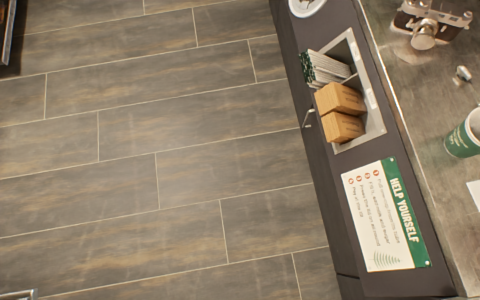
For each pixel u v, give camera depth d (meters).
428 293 0.607
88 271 1.480
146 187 1.600
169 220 1.541
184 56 1.849
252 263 1.461
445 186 0.603
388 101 0.703
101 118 1.738
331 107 0.763
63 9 2.002
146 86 1.793
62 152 1.682
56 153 1.681
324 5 0.864
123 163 1.647
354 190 0.747
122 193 1.595
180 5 1.974
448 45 0.704
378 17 0.737
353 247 0.740
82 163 1.657
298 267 1.448
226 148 1.651
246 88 1.762
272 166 1.609
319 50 0.866
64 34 1.937
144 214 1.556
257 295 1.416
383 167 0.695
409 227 0.642
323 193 1.316
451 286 0.578
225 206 1.552
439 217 0.585
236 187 1.581
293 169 1.599
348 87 0.806
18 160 1.677
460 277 0.552
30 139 1.715
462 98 0.661
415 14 0.667
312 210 1.529
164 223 1.538
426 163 0.619
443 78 0.678
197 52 1.854
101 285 1.457
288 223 1.513
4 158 1.684
